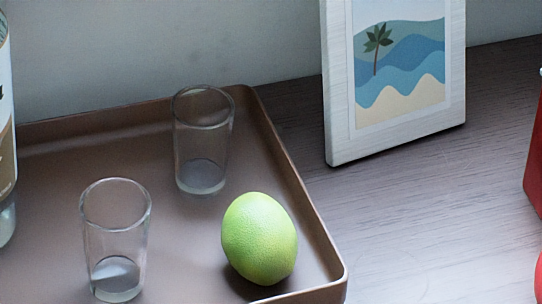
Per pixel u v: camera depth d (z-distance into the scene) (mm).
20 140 901
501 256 866
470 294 835
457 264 857
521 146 963
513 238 881
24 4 900
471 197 912
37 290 804
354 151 926
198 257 839
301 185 868
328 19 883
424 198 908
